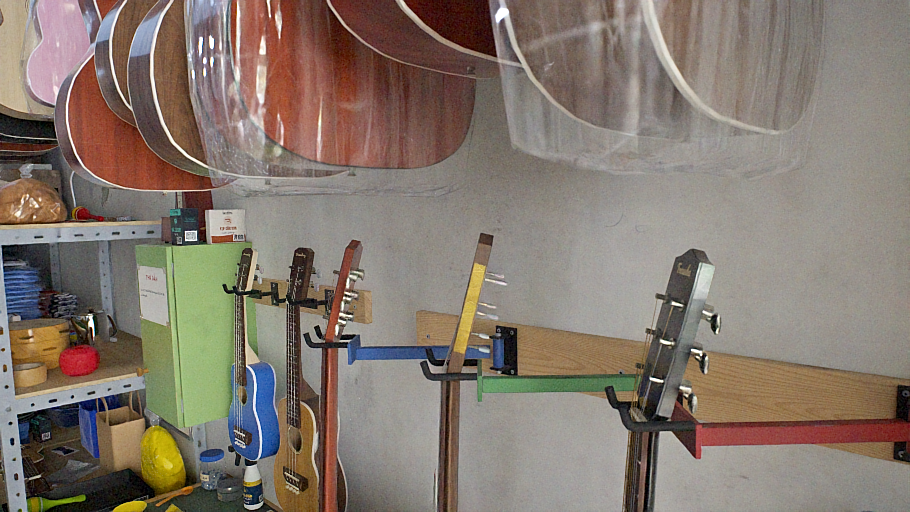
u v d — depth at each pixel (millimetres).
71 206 2984
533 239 964
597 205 877
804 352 697
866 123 635
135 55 784
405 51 563
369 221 1261
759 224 722
